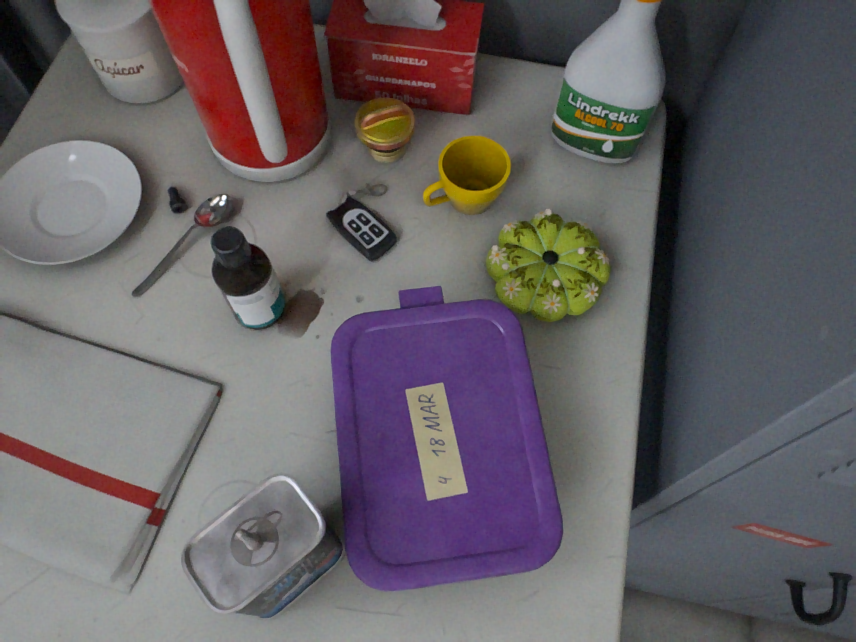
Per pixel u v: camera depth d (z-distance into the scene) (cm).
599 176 61.4
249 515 38.1
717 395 47.0
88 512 47.4
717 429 45.7
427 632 45.3
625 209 60.0
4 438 49.5
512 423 45.2
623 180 61.3
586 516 48.7
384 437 44.7
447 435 44.8
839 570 66.3
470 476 43.7
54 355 52.2
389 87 62.2
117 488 48.1
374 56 59.2
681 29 63.2
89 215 58.1
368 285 56.2
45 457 49.0
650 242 58.6
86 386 51.5
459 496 43.1
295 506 38.3
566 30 65.9
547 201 60.2
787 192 42.2
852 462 39.8
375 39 57.7
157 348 53.5
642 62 52.1
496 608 46.0
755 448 41.6
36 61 78.9
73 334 53.8
